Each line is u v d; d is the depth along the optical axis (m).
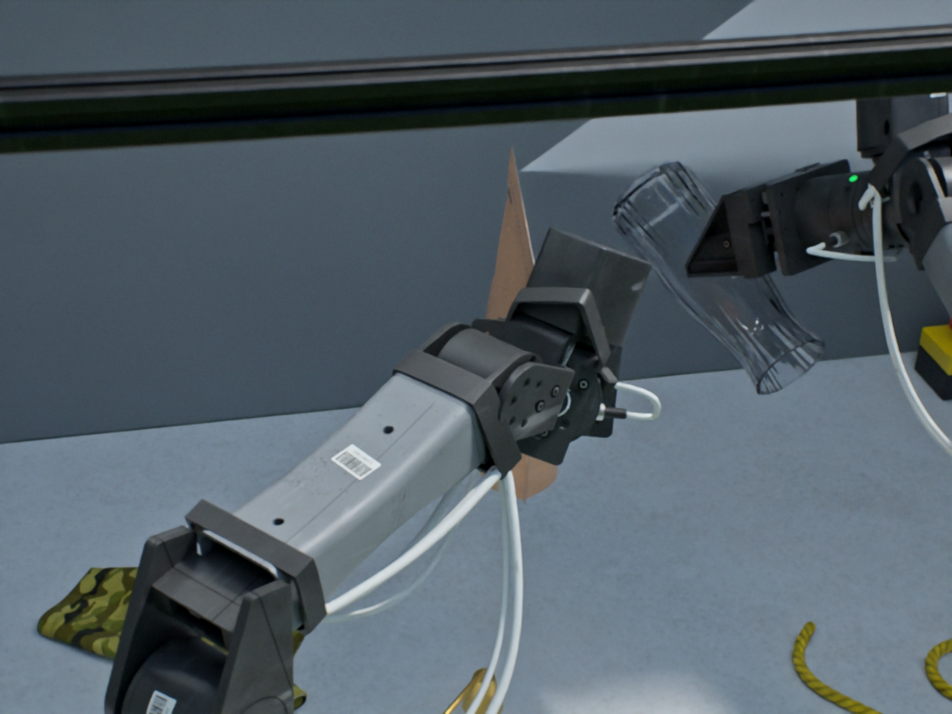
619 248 1.947
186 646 1.013
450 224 1.880
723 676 1.621
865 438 1.957
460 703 1.574
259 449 1.884
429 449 1.051
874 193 1.408
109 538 1.747
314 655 1.617
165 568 0.999
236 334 1.880
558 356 1.148
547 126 1.853
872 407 2.011
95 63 1.701
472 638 1.647
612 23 1.815
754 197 1.462
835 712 1.589
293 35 1.736
